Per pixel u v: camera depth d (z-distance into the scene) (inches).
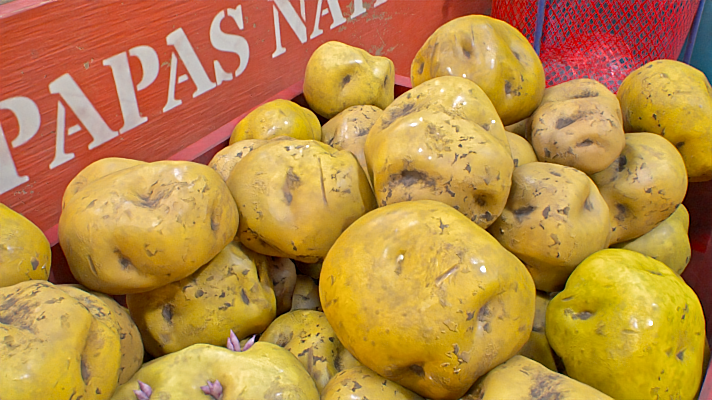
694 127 15.96
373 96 21.19
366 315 10.26
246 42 22.32
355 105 20.97
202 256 12.14
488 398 9.52
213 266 13.34
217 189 12.43
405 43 30.54
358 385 10.39
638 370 11.29
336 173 12.93
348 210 12.93
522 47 15.96
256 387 10.16
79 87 17.85
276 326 13.46
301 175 13.17
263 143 15.55
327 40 25.84
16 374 8.69
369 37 28.07
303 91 21.43
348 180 12.94
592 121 14.77
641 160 15.38
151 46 19.32
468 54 15.26
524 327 10.27
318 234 12.88
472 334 9.90
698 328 12.23
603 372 11.50
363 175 13.28
